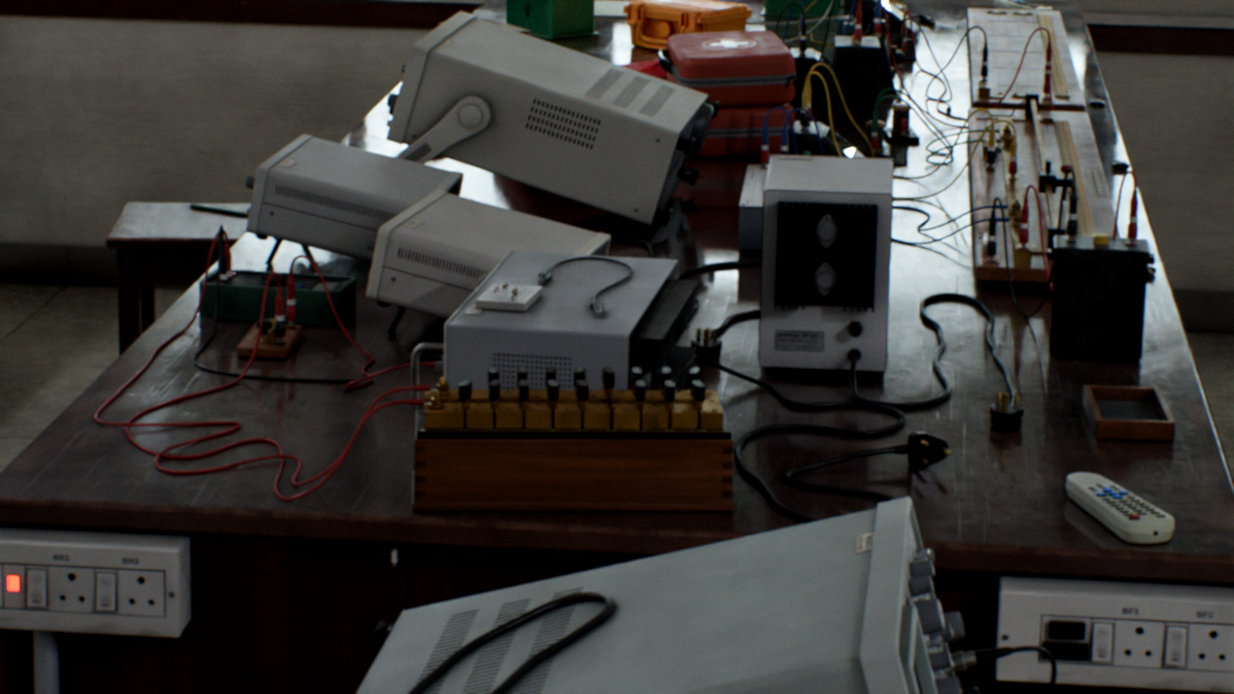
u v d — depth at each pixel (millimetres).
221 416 3443
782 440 3392
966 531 3087
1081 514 3150
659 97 4558
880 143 4994
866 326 3637
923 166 4940
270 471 3242
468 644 2229
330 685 3159
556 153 4402
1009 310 4002
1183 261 7654
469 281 3744
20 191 7904
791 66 4954
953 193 4734
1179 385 3652
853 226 3604
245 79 7777
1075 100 5381
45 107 7845
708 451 3121
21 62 7823
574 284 3484
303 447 3331
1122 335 3756
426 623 2330
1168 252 7652
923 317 3940
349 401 3514
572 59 4631
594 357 3275
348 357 3705
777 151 4981
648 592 2259
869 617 2064
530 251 3795
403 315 3913
